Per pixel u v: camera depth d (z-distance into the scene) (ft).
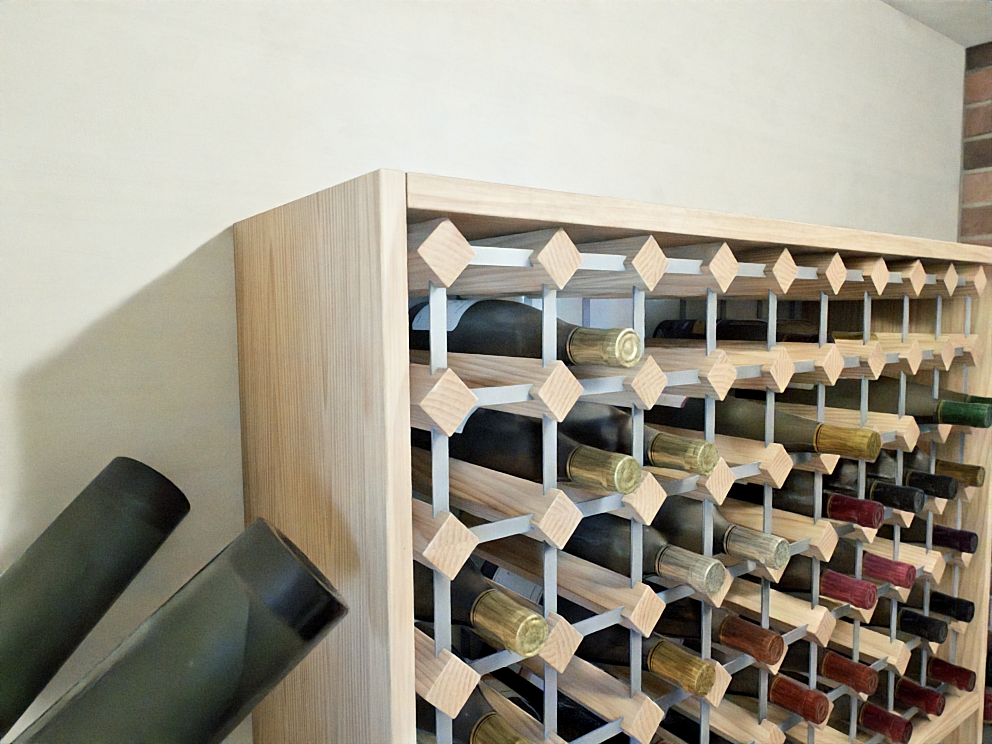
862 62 4.282
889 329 3.648
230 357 2.136
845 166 4.236
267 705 2.093
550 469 1.745
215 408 2.119
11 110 1.776
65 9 1.832
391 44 2.394
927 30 4.774
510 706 1.927
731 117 3.541
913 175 4.779
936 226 5.042
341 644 1.606
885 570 2.785
